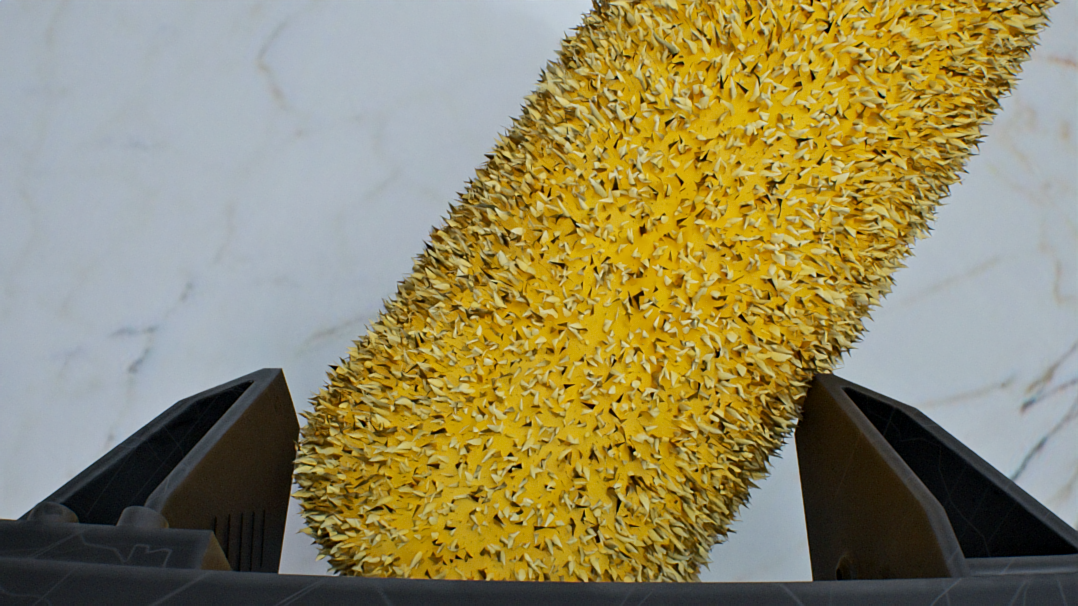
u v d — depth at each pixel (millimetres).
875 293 121
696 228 104
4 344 168
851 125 105
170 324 169
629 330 104
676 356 105
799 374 114
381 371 118
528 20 169
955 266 171
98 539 57
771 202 104
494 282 111
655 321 103
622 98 110
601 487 104
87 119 168
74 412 169
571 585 50
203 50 168
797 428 125
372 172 169
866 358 171
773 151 104
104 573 51
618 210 106
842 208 106
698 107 105
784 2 105
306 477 121
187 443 108
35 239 168
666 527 107
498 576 103
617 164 106
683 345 104
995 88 118
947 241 171
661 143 105
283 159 168
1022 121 171
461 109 169
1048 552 91
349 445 113
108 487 99
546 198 110
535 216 110
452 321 112
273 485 115
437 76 169
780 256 103
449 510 104
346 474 112
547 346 106
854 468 100
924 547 80
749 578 172
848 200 106
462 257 115
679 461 108
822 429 113
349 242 169
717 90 105
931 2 105
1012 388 172
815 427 116
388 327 120
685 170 104
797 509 172
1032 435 172
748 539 172
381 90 169
